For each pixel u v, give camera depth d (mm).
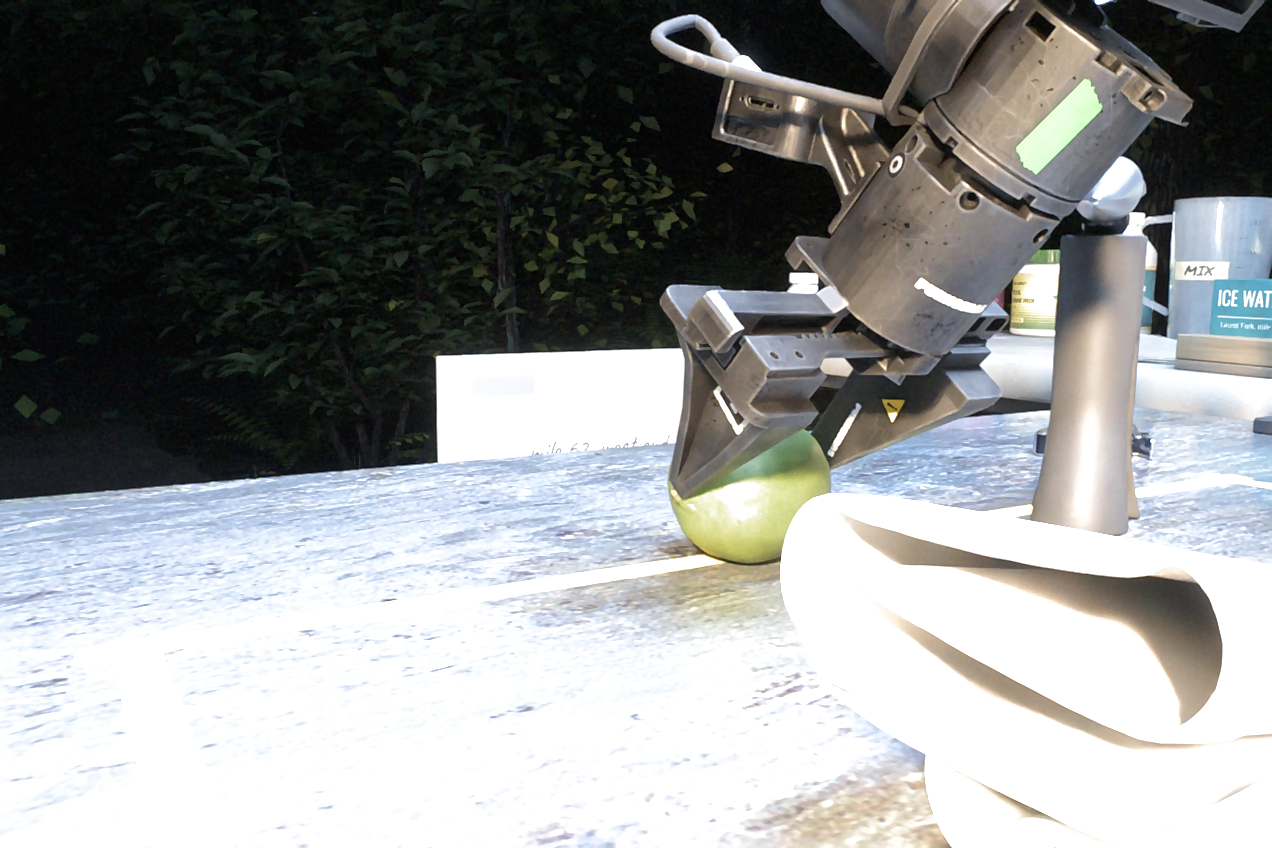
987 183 322
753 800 233
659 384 1651
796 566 220
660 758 253
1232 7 306
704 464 384
